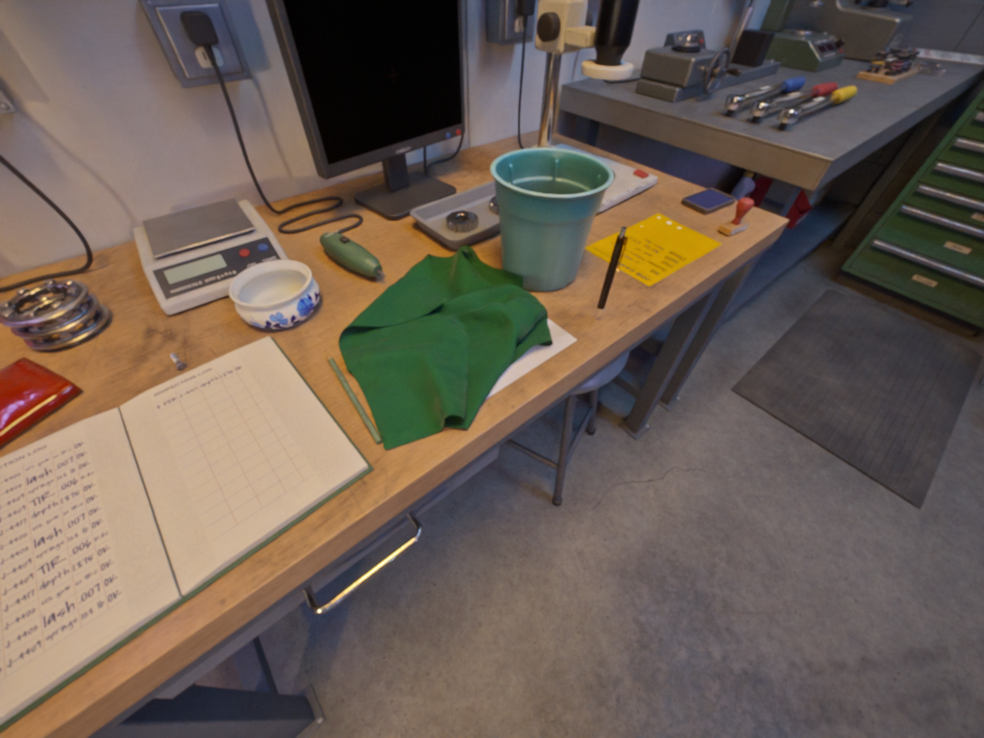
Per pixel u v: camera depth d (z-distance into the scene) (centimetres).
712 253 67.5
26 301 49.1
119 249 65.8
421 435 41.6
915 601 98.1
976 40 155.0
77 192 61.5
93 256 64.3
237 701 58.0
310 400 43.6
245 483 36.6
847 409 138.1
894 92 108.4
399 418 43.0
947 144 145.2
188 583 31.1
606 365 56.1
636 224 73.9
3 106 48.9
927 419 135.6
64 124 56.6
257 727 61.6
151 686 30.0
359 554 46.8
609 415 136.2
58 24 51.2
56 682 26.9
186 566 31.9
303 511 35.5
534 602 97.1
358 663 88.3
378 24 59.0
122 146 61.8
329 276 61.3
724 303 105.0
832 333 165.8
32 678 26.6
